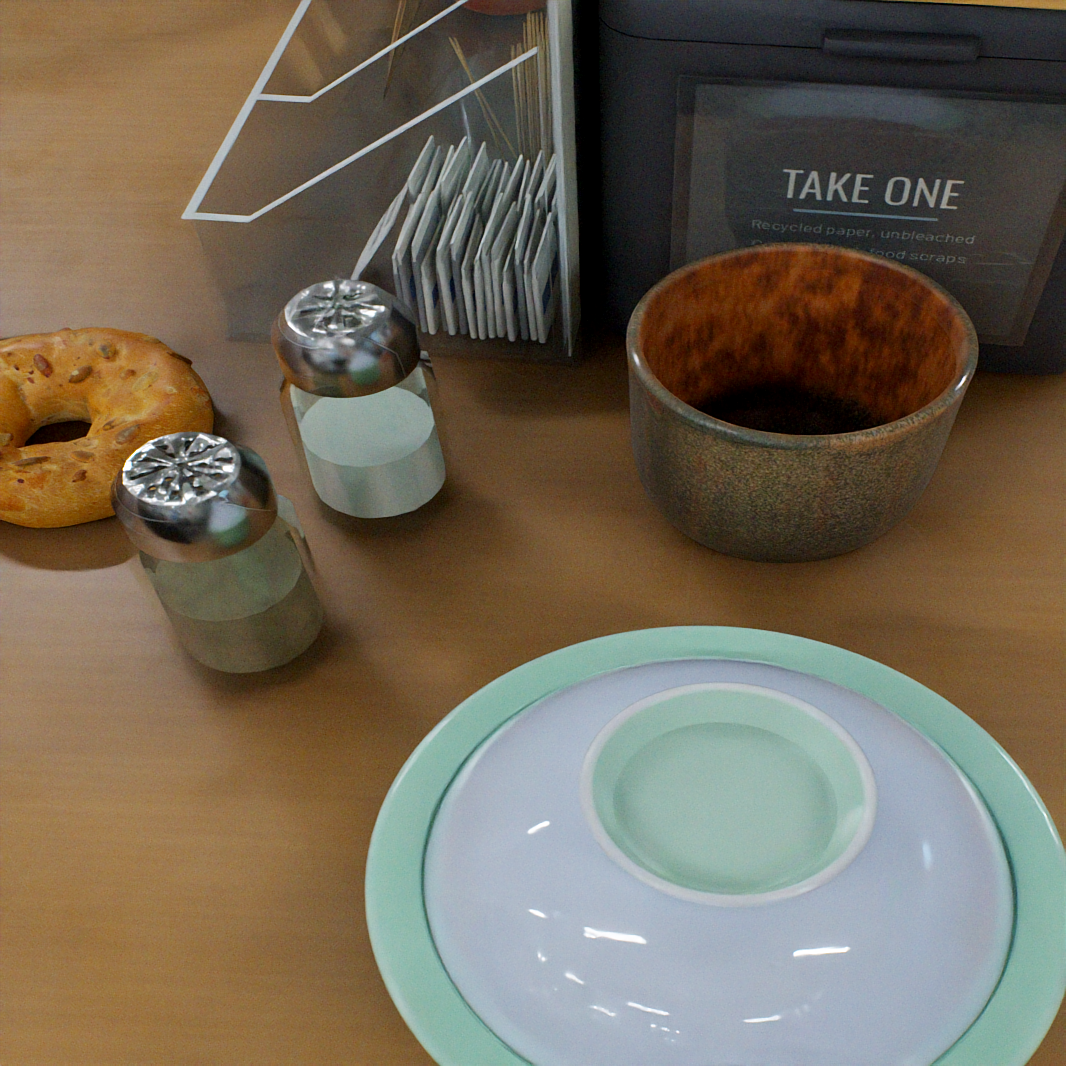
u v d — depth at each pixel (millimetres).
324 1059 337
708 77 384
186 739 395
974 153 390
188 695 405
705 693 284
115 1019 346
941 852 280
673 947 265
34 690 408
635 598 420
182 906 364
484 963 283
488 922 282
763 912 265
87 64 614
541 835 282
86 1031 344
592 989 269
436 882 299
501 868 284
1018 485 441
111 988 351
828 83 380
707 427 359
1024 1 352
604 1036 269
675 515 406
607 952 268
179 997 349
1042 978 288
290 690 404
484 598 422
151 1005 348
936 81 373
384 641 414
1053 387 467
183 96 596
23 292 520
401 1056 337
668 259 445
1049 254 418
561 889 274
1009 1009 284
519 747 303
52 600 429
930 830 282
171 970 353
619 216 437
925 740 307
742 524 390
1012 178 395
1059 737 384
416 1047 338
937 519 434
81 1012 347
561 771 289
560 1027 273
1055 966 289
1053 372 462
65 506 432
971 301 438
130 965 354
